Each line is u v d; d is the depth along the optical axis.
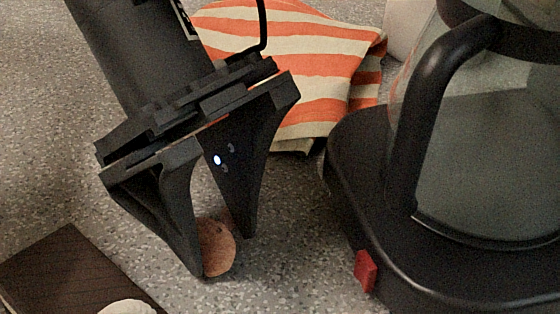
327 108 0.496
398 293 0.348
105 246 0.400
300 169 0.470
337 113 0.498
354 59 0.538
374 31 0.570
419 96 0.274
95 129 0.498
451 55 0.270
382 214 0.378
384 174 0.404
